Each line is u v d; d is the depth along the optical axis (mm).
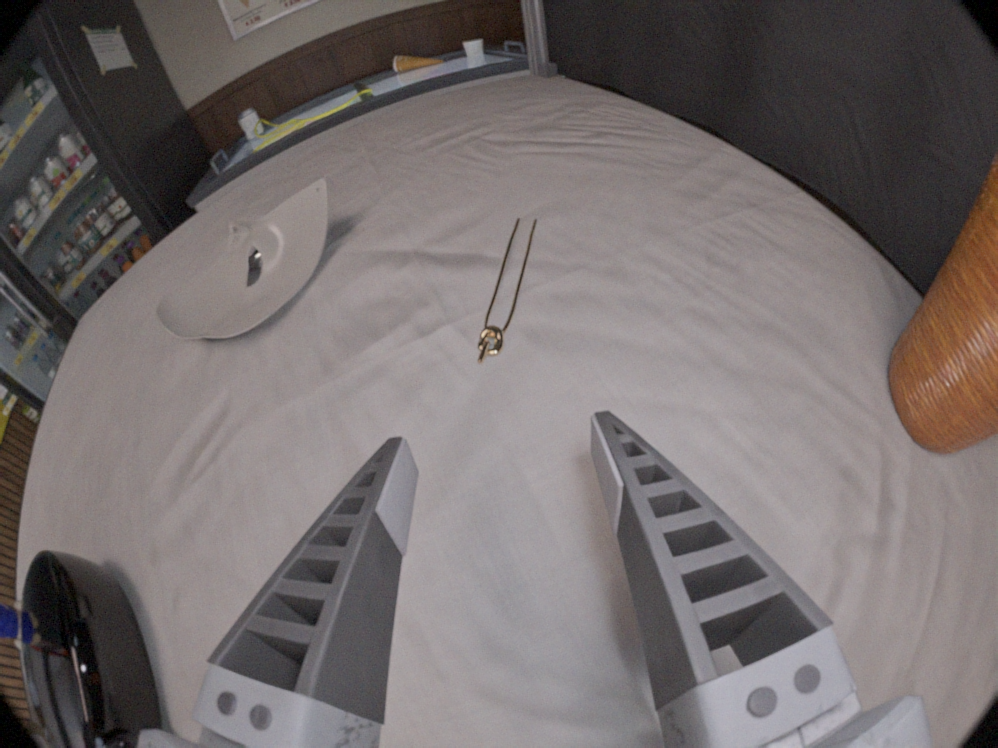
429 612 127
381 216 289
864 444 126
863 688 61
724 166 279
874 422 130
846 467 124
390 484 83
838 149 200
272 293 248
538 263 225
